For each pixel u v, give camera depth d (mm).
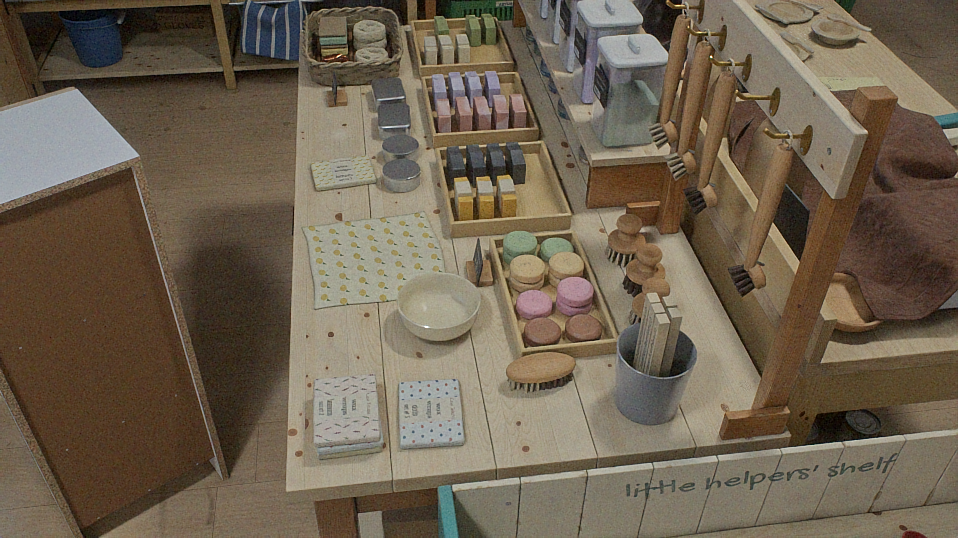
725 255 1584
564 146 1910
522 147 1855
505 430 1296
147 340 1790
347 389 1302
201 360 2465
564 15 1869
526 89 2107
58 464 1807
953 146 1745
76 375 1721
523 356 1392
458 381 1357
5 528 2039
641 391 1256
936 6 4459
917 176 1646
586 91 1782
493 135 1894
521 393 1353
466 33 2306
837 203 1037
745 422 1266
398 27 2213
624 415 1317
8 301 1545
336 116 1995
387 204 1733
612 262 1604
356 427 1247
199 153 3293
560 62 1948
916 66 3937
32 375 1656
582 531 1301
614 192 1713
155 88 3676
